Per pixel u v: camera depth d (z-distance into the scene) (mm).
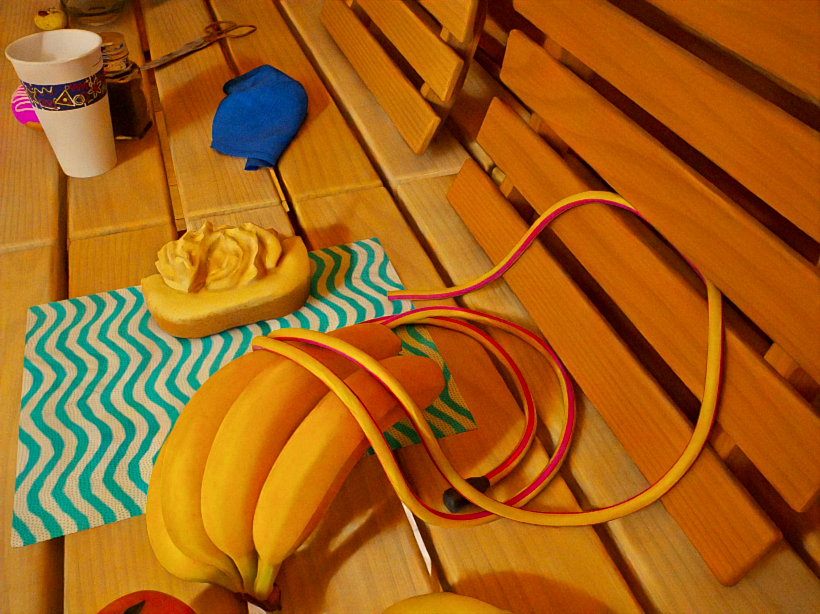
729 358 409
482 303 599
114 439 493
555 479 469
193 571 405
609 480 468
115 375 538
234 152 780
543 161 570
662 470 437
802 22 333
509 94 893
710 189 421
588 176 747
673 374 539
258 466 382
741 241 399
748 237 395
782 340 379
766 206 548
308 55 1029
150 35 1041
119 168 764
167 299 552
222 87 910
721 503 402
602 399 484
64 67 672
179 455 401
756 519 385
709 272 422
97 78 703
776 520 459
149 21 1081
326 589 414
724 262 411
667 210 451
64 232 719
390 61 832
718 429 423
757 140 377
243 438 383
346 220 690
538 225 551
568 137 542
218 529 373
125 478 469
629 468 475
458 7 692
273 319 583
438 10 733
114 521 446
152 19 1087
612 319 597
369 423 383
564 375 526
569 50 530
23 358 554
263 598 387
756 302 393
